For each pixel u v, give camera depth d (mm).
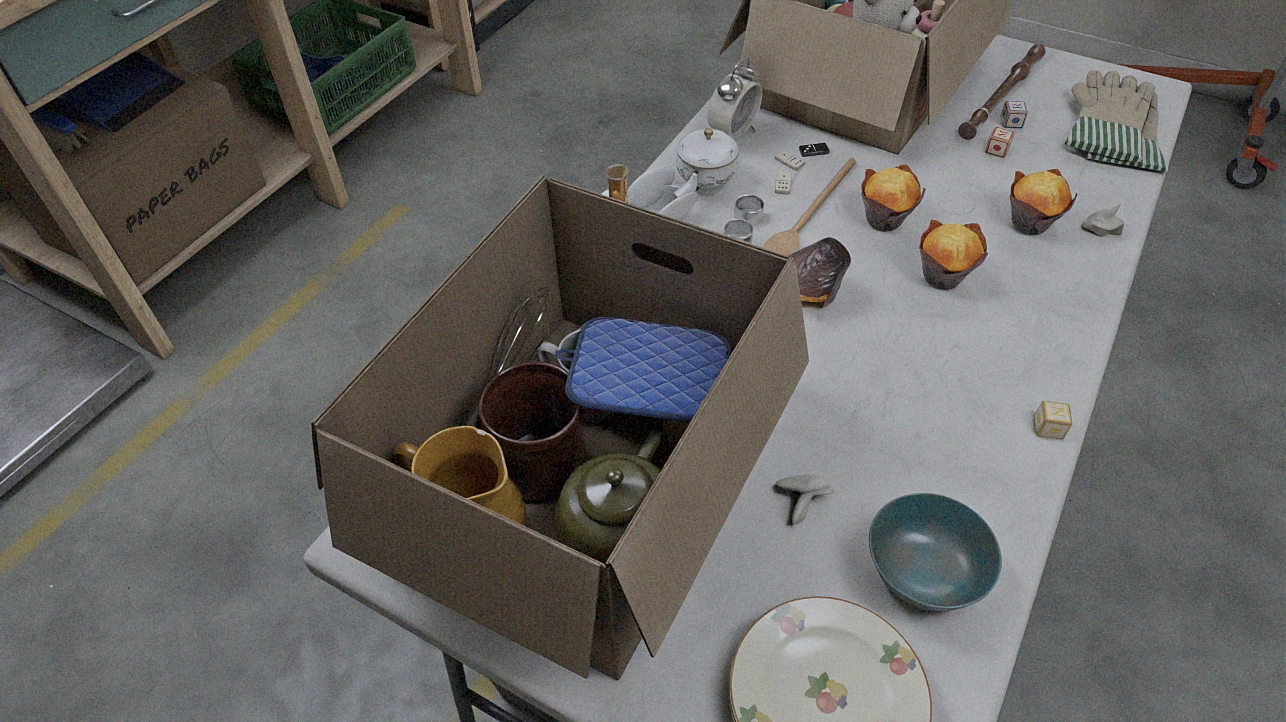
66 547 1897
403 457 988
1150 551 1859
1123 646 1730
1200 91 2903
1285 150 2713
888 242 1387
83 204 1893
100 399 2086
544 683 952
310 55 2716
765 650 942
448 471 1002
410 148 2774
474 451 972
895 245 1382
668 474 819
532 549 790
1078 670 1701
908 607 1002
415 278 2405
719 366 1078
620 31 3200
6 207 2340
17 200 2135
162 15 1885
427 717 1660
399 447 957
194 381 2185
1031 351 1241
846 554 1045
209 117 2153
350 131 2560
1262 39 2728
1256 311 2290
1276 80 2519
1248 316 2279
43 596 1825
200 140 2155
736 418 933
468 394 1107
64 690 1701
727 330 1130
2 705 1684
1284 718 1640
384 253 2470
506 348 1155
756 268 1031
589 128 2829
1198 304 2308
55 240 2196
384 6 3176
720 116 1483
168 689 1700
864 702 914
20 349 2154
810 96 1501
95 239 1946
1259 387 2132
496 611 866
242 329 2293
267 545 1894
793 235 1387
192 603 1811
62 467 2028
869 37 1404
